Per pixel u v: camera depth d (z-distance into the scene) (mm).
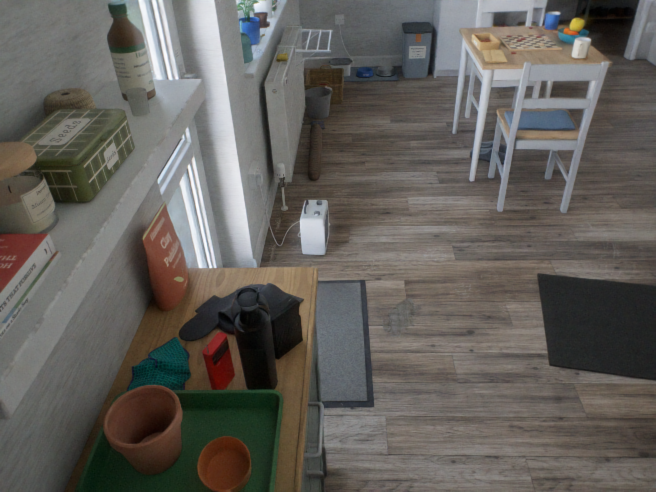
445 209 3148
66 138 718
